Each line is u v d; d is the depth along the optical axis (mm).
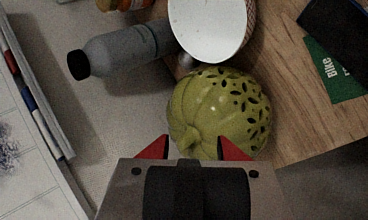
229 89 415
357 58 345
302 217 689
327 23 356
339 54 360
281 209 140
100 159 502
